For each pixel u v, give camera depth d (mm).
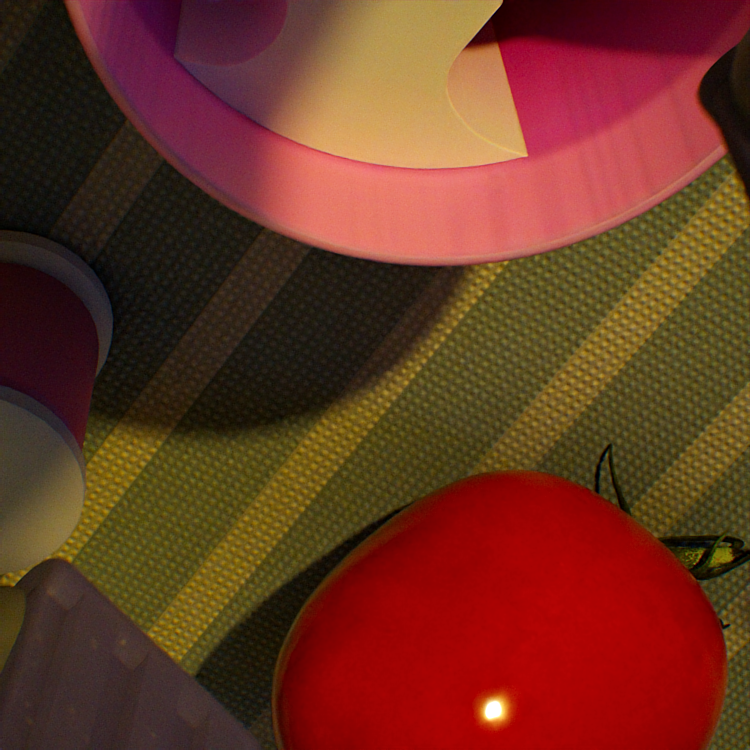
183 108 215
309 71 223
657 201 210
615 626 272
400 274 293
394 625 269
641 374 302
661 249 291
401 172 229
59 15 271
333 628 273
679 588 284
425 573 274
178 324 296
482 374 302
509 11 262
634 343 300
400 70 223
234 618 326
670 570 286
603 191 216
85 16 199
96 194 285
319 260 291
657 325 298
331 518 316
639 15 241
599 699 268
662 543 296
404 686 265
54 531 262
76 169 283
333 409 305
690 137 213
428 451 309
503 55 252
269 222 211
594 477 312
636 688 271
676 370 302
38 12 271
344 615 273
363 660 268
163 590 322
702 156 208
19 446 255
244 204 210
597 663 269
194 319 296
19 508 260
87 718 94
